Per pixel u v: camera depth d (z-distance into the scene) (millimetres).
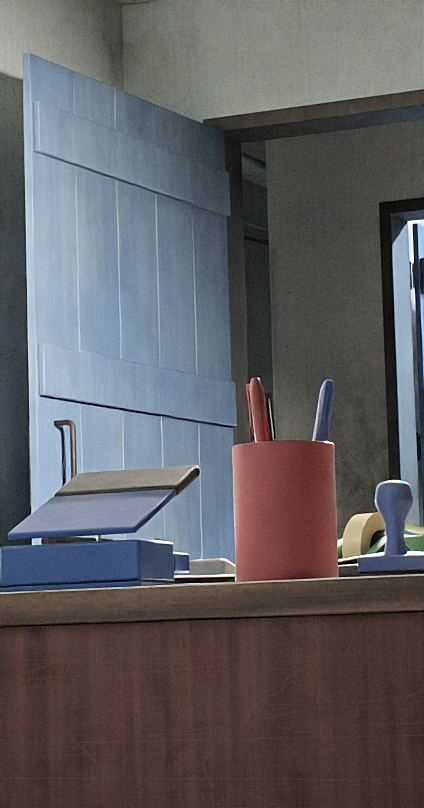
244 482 1667
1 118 4810
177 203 4983
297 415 6313
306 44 5159
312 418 6293
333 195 6329
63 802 1686
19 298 4823
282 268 6374
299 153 6385
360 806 1588
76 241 4591
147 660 1668
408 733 1578
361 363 6247
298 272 6352
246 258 8517
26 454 4800
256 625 1634
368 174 6290
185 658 1655
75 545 1725
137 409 4728
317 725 1607
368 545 2033
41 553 1736
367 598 1589
